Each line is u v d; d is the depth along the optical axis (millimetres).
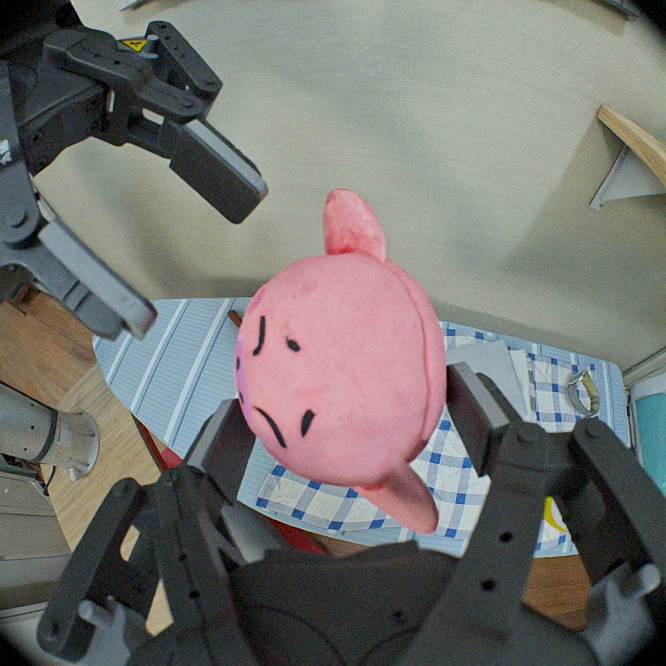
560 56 124
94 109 53
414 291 90
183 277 758
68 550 652
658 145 100
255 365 82
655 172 94
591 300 367
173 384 413
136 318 55
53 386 1354
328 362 74
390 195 362
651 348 373
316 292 79
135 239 642
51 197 540
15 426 269
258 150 347
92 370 554
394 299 82
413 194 348
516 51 144
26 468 1009
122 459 453
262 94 267
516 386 351
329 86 245
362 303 78
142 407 395
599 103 140
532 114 193
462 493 316
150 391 409
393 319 79
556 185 248
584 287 354
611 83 114
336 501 325
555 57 128
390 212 388
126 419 495
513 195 289
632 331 370
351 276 82
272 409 79
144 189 463
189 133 68
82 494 407
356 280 81
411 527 85
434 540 289
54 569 537
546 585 725
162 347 447
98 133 67
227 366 425
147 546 60
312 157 340
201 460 73
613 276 306
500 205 310
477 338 423
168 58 65
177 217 523
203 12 166
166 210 510
